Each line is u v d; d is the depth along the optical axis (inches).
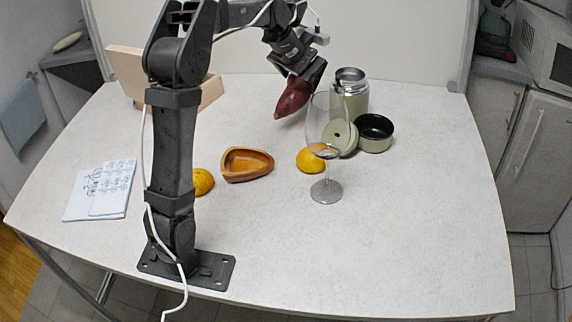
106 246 25.50
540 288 45.22
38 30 51.49
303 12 27.32
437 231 24.14
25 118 50.80
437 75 37.71
